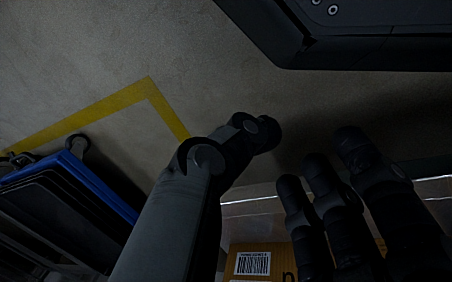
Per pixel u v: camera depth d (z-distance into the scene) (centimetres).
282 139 57.1
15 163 73.7
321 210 10.3
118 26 48.3
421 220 6.9
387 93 44.3
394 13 16.2
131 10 45.5
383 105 45.9
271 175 66.1
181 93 55.3
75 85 61.6
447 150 48.9
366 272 7.5
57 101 67.2
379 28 17.0
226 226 41.6
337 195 9.8
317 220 11.2
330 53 21.0
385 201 7.8
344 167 58.2
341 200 9.6
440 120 45.2
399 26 16.7
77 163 65.7
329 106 48.7
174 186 5.7
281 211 35.0
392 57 20.7
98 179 69.9
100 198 69.4
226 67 48.5
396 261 6.9
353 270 7.9
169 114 60.3
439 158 26.3
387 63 22.3
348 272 8.1
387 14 16.3
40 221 84.5
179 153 6.4
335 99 47.4
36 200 72.8
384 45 18.0
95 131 71.9
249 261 40.5
